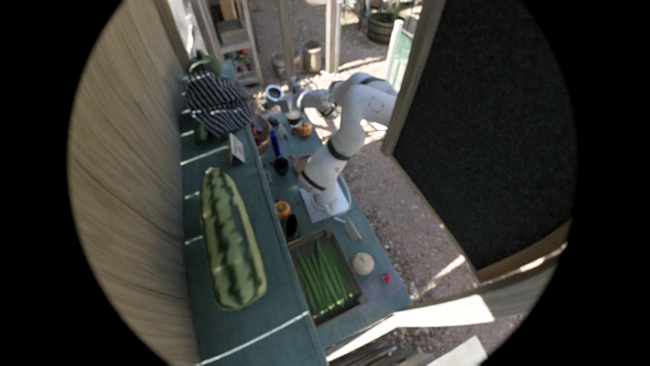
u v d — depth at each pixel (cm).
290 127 131.7
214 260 39.7
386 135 53.5
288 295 43.9
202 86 72.1
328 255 85.5
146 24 62.3
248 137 71.4
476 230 37.6
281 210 91.6
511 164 28.2
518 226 29.3
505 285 28.0
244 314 41.5
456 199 40.5
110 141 33.7
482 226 36.1
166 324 31.6
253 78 290.2
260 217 54.5
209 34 220.5
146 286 31.1
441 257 164.3
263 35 411.7
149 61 60.0
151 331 27.0
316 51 294.7
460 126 34.9
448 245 170.0
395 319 74.2
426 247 169.6
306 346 38.3
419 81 40.4
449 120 36.7
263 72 326.5
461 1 27.0
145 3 63.2
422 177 48.5
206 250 42.2
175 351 29.9
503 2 21.7
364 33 418.6
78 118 25.8
